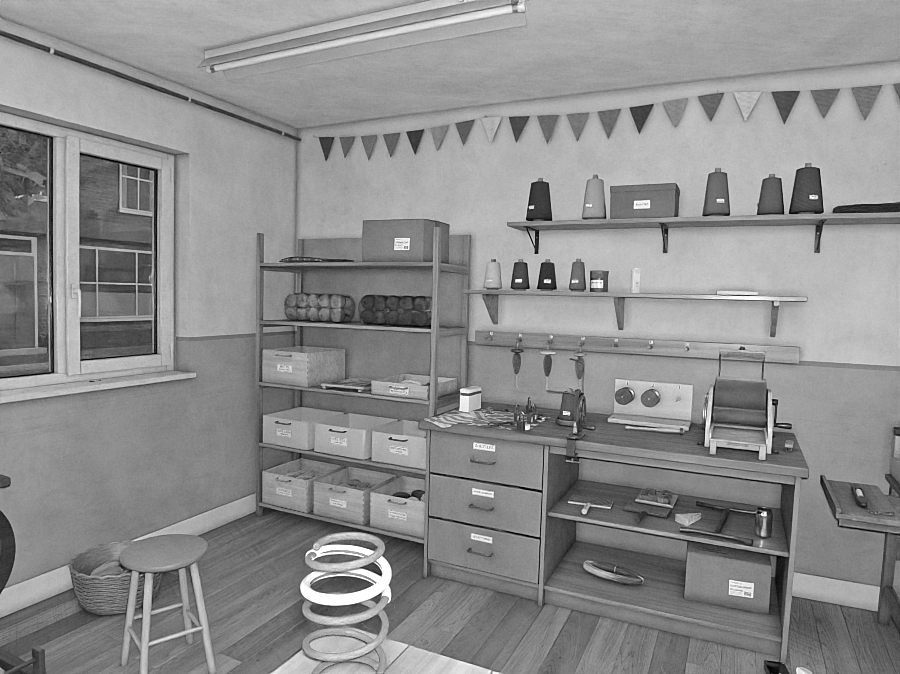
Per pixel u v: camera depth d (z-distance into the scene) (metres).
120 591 2.542
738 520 2.679
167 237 3.294
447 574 3.009
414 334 3.705
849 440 2.752
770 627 2.407
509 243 3.444
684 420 2.988
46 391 2.618
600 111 3.172
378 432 3.387
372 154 3.817
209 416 3.504
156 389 3.169
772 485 2.854
